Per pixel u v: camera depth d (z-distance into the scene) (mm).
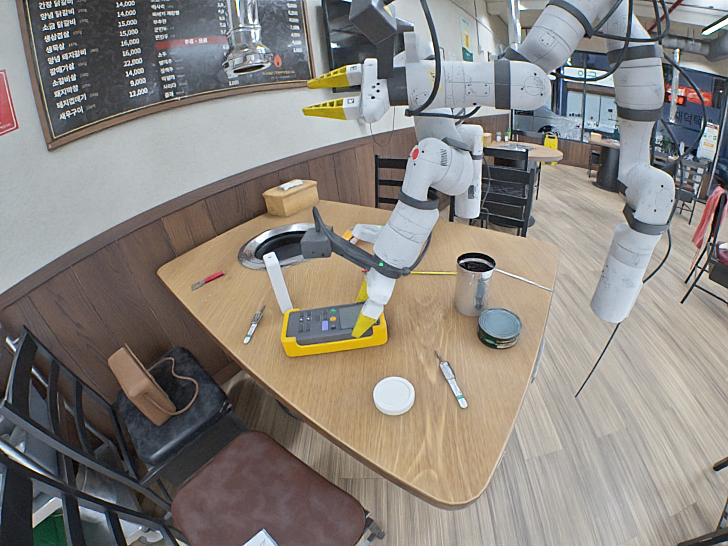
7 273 473
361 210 1162
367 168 1843
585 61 3492
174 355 901
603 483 657
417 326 564
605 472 689
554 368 1176
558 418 954
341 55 1287
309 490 512
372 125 1761
